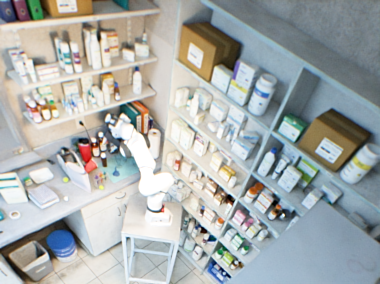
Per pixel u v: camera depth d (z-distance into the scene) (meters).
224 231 2.182
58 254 2.483
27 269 2.232
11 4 1.251
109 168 2.134
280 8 1.267
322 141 1.227
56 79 1.567
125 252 2.078
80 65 1.617
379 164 1.324
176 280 2.775
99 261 2.712
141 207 1.981
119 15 1.556
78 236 2.618
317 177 1.591
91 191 1.985
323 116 1.213
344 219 0.930
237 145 1.592
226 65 1.477
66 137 2.075
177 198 2.367
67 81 1.793
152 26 1.844
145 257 2.840
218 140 1.678
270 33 1.157
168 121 1.871
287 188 1.547
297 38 1.191
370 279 0.814
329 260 0.820
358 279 0.805
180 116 1.754
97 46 1.606
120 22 1.759
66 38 1.611
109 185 2.049
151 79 2.136
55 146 2.054
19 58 1.473
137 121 2.124
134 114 2.084
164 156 2.134
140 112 2.091
